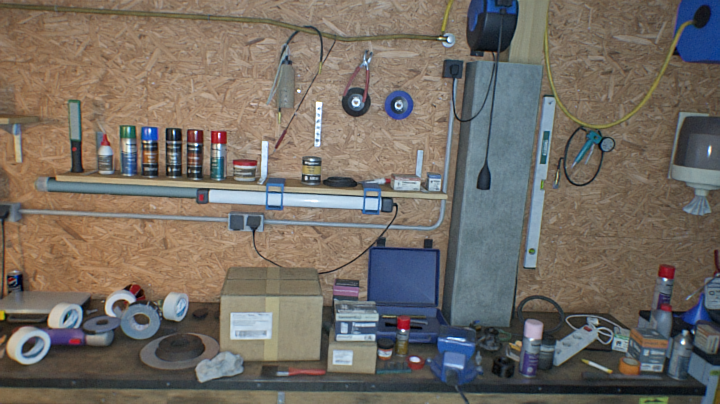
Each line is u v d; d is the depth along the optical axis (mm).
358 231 2354
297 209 2310
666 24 2286
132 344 1931
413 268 2377
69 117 2045
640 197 2438
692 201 2311
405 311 2325
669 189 2443
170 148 2082
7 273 2258
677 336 1943
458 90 2266
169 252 2300
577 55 2280
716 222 2498
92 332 1824
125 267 2296
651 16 2274
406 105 2247
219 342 1990
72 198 2218
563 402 1868
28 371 1709
